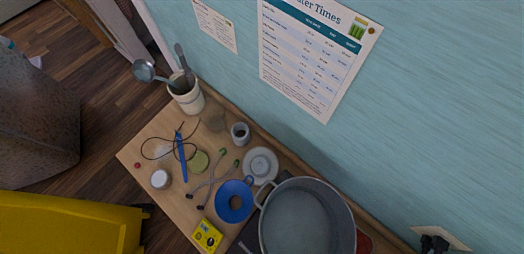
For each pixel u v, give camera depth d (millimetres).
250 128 908
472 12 201
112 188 1658
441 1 210
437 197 422
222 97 906
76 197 1635
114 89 2024
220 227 757
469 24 209
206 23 560
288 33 381
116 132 1846
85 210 941
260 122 828
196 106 892
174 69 1114
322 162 691
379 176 514
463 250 494
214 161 853
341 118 456
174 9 638
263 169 811
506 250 398
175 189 811
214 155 863
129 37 1787
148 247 1494
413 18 235
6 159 1339
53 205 801
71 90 2025
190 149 874
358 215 757
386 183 514
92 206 982
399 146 393
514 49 201
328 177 748
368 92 354
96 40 2275
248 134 830
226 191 766
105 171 1712
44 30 2336
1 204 650
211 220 766
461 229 443
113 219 1114
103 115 1914
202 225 740
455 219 433
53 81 1696
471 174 330
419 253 673
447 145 321
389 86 318
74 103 1845
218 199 746
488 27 202
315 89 443
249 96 720
